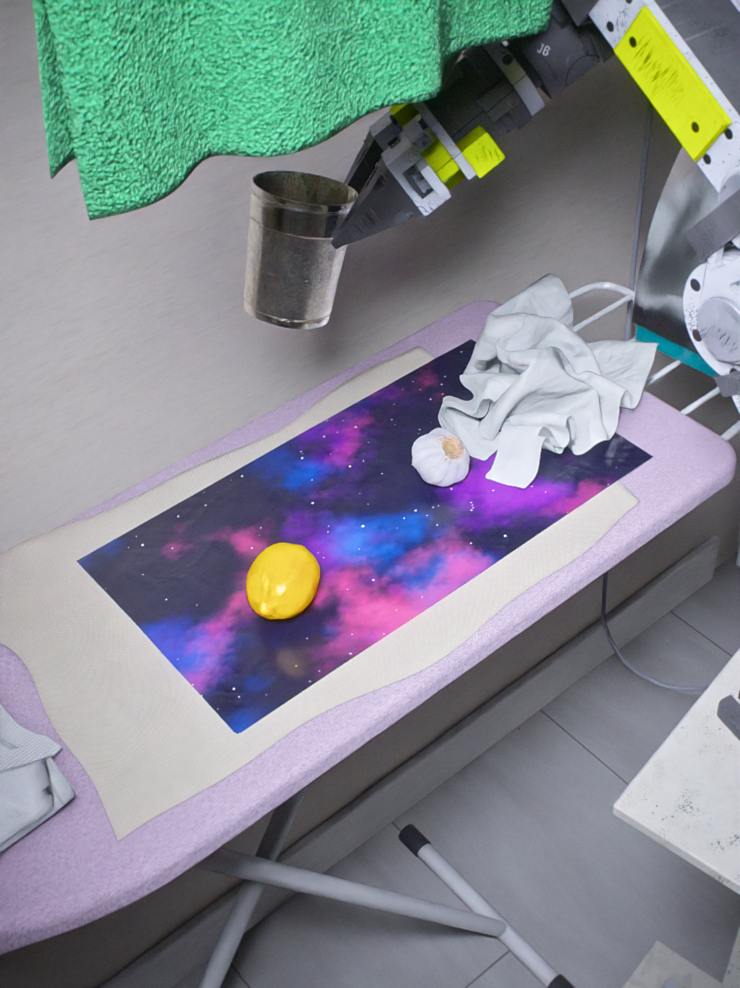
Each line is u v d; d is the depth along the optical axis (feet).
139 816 2.832
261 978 5.549
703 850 2.817
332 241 2.722
